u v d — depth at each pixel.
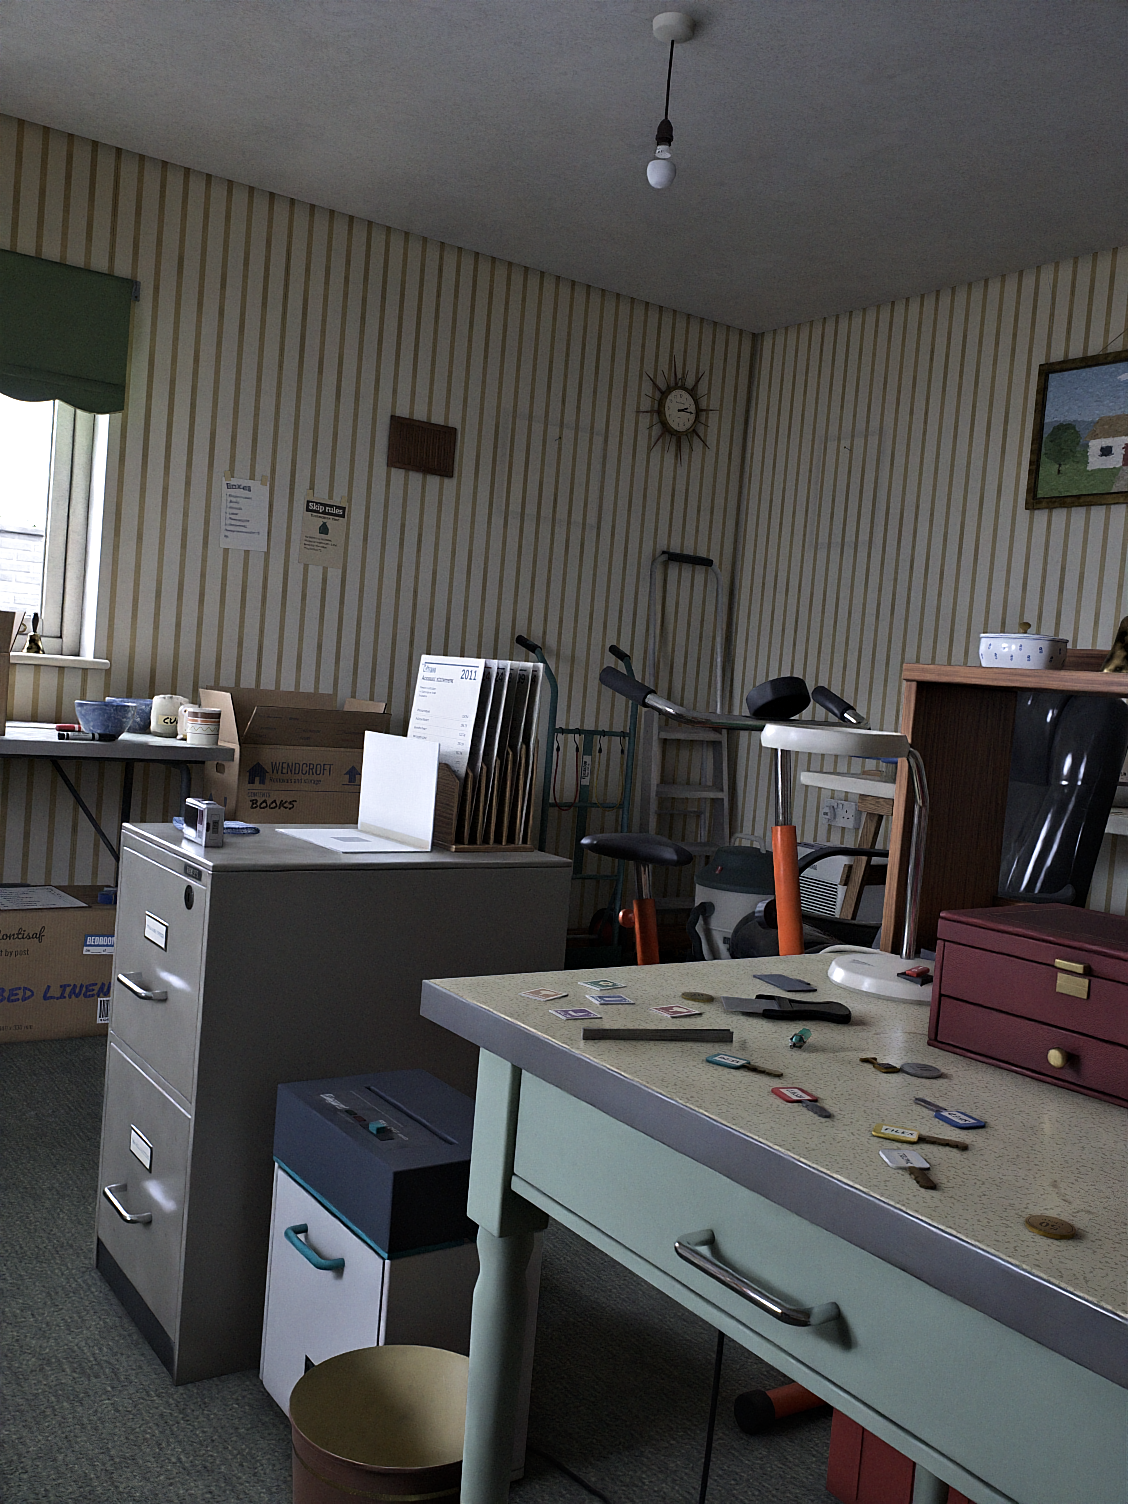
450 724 2.179
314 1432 1.411
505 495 4.579
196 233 3.909
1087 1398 0.639
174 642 3.980
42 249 3.676
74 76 3.315
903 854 1.367
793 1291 0.801
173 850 1.918
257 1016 1.846
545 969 2.115
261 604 4.122
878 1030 1.055
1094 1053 0.914
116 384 3.764
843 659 4.711
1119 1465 0.624
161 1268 1.890
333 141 3.592
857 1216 0.705
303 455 4.155
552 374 4.643
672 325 4.917
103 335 3.734
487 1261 1.075
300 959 1.875
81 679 3.837
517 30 2.888
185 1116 1.834
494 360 4.508
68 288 3.671
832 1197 0.720
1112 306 3.895
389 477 4.327
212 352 3.966
